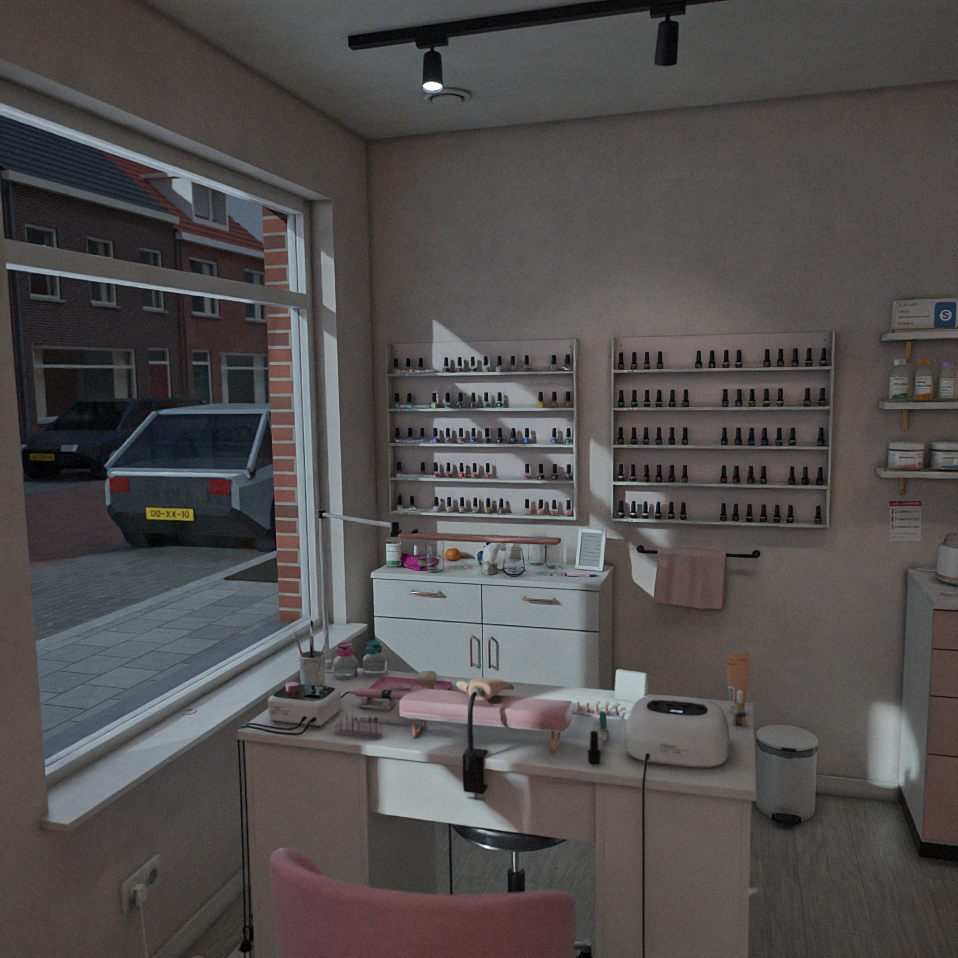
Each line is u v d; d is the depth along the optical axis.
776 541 3.354
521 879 2.346
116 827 2.245
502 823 1.990
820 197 3.168
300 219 3.330
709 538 3.425
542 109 3.254
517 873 2.351
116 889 2.250
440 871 2.908
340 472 3.467
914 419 3.165
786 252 3.223
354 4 2.317
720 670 3.474
